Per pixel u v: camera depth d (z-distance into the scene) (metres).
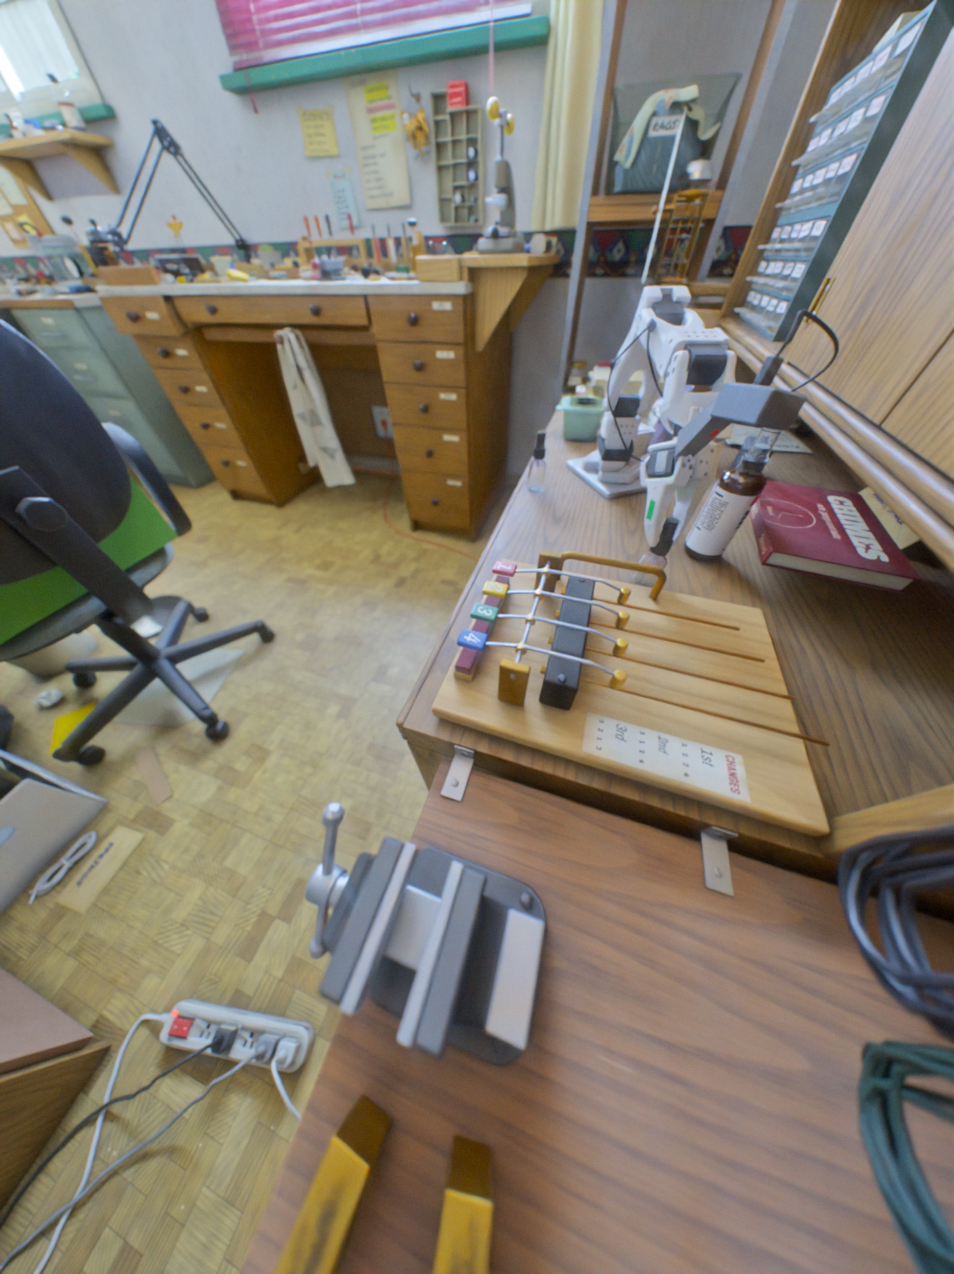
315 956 0.212
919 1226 0.114
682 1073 0.179
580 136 1.013
